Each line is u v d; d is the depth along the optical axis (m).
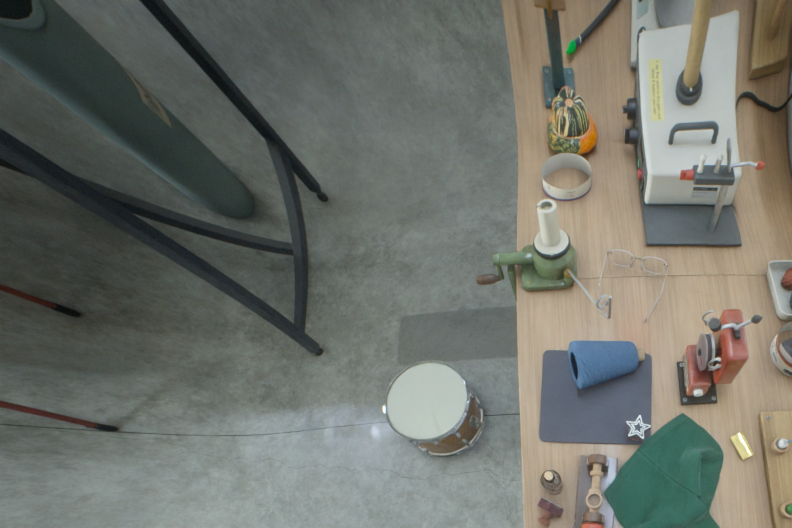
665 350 0.945
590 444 0.903
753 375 0.942
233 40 2.023
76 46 1.681
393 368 1.823
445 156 2.027
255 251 1.897
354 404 1.790
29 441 1.724
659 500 0.875
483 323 1.870
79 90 1.702
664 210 0.994
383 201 1.972
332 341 1.838
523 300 0.954
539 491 0.883
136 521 1.681
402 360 1.830
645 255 0.984
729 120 0.923
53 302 1.787
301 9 2.065
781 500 0.878
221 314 1.840
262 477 1.723
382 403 1.794
